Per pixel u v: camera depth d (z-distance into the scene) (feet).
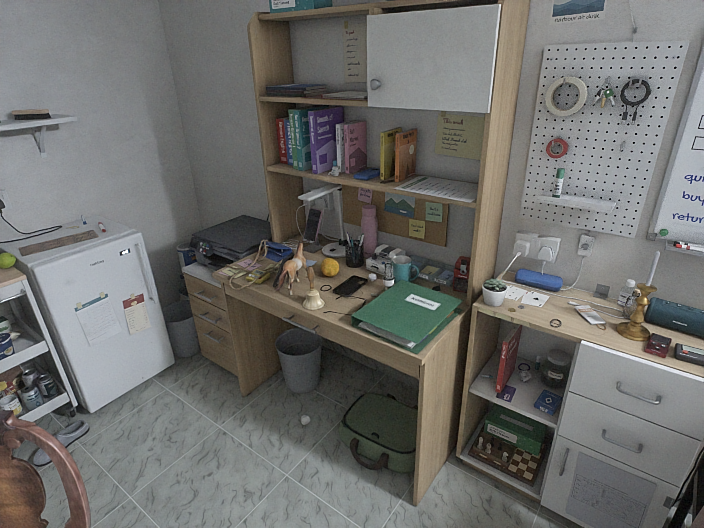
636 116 4.052
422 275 5.789
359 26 5.508
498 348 6.043
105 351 6.844
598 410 4.341
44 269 5.865
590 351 4.165
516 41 4.275
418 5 4.486
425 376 4.556
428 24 4.195
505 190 5.170
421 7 4.729
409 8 4.801
